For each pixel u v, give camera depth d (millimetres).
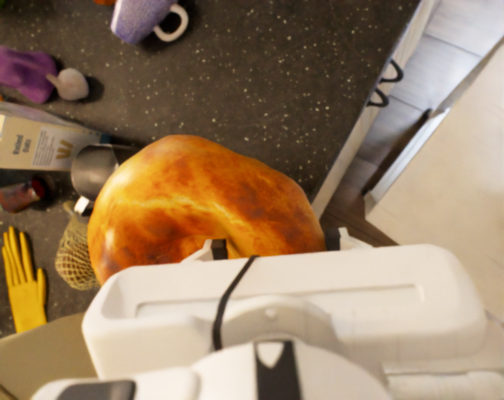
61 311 713
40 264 726
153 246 304
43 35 705
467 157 515
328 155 546
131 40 600
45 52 705
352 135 822
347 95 534
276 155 570
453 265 189
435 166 528
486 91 505
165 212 274
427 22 1309
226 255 274
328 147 545
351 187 1411
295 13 553
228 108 592
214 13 594
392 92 1354
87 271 597
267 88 571
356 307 174
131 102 648
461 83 835
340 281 190
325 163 547
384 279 186
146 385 123
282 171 568
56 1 693
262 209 242
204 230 287
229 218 251
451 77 1291
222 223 261
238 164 248
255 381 107
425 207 534
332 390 106
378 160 1377
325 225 1446
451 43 1287
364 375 120
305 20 549
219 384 111
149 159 270
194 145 263
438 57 1302
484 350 154
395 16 510
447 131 522
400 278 185
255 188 242
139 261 311
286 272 204
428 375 145
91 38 670
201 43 603
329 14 538
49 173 711
